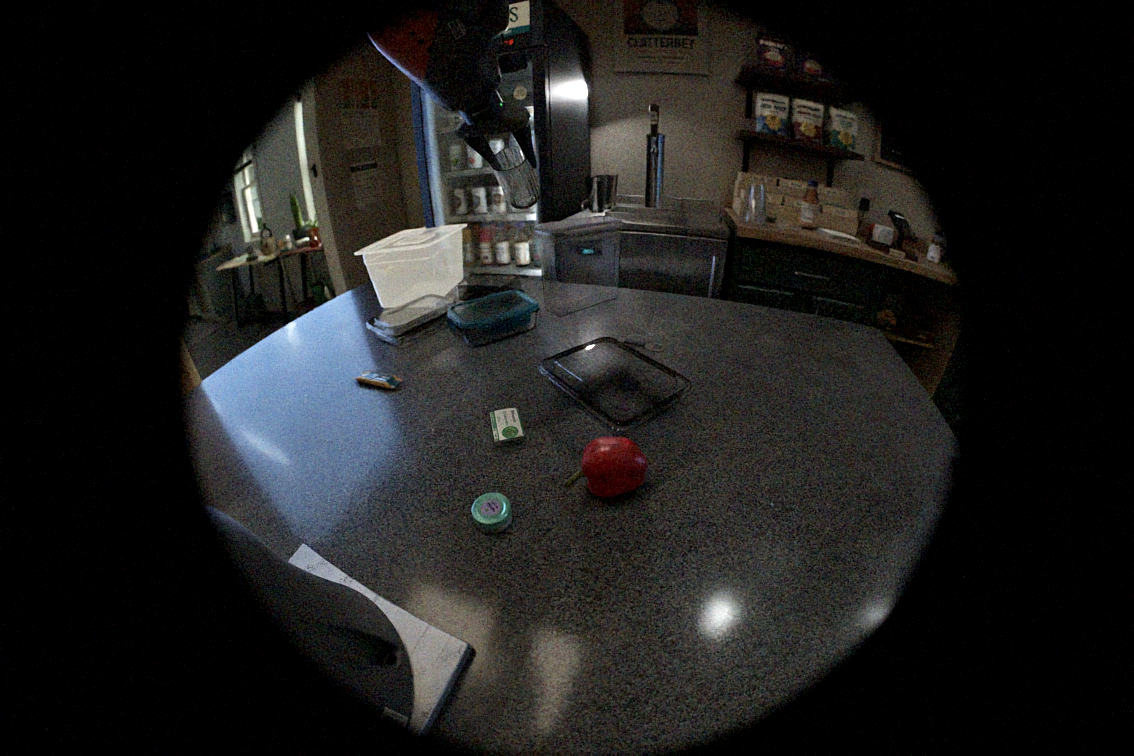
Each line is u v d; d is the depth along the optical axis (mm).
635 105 1450
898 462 446
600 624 310
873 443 492
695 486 458
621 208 1386
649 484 466
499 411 586
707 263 1186
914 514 357
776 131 1164
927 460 436
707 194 1586
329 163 1455
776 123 1145
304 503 420
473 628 303
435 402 631
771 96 1107
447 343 827
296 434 547
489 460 510
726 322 897
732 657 265
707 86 1299
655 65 1298
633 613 318
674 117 1431
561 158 1266
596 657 280
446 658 260
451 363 748
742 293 1249
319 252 2550
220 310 2997
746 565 352
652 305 994
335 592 244
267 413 596
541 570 364
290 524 386
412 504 438
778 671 241
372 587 330
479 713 228
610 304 1003
